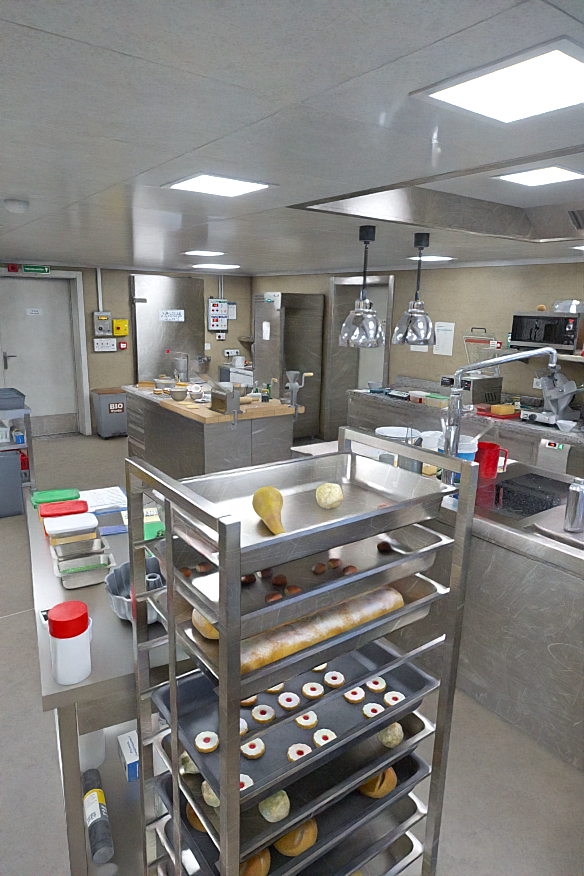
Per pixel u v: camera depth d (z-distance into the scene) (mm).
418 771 1241
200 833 1148
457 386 2615
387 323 6196
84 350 7103
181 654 1404
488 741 2333
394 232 3249
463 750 2283
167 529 912
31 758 2194
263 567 862
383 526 1005
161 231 3465
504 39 881
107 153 1630
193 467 4618
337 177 1867
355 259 5280
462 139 1411
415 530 1184
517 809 2021
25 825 1916
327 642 956
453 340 5530
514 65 958
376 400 5494
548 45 883
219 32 879
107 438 7160
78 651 1276
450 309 5516
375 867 1312
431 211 2900
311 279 7198
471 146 1471
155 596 1091
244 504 1149
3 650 2856
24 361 6970
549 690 2213
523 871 1800
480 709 2517
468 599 2483
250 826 1046
